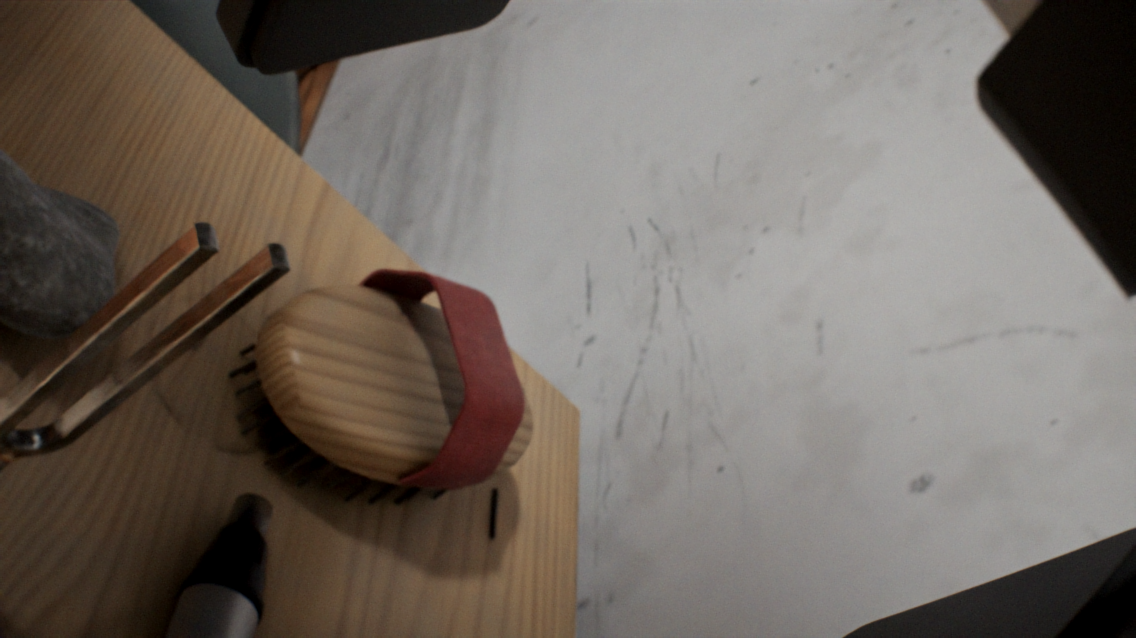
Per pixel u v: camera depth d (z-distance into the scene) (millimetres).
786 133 622
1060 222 440
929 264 479
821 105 617
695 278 592
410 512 399
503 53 1034
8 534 260
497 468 391
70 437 203
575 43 928
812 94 630
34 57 348
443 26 115
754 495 462
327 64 1456
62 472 284
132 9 405
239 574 288
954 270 466
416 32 113
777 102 650
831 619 395
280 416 333
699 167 662
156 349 189
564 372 619
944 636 86
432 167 964
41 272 268
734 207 610
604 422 565
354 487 381
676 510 488
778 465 464
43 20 360
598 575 495
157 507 306
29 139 330
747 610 425
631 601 470
